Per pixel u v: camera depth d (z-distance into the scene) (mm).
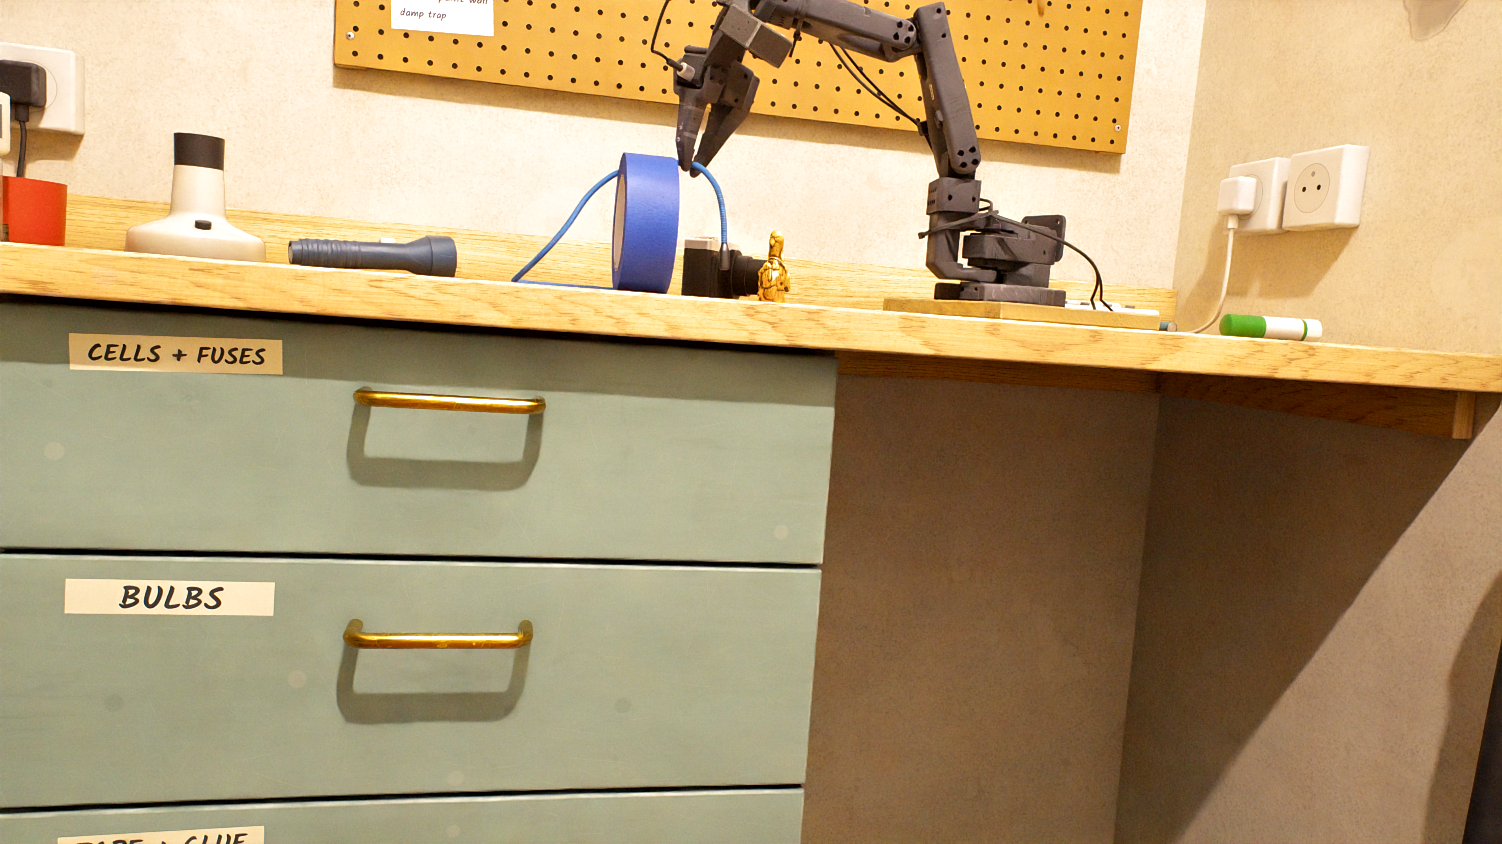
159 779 771
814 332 802
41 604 743
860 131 1304
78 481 739
